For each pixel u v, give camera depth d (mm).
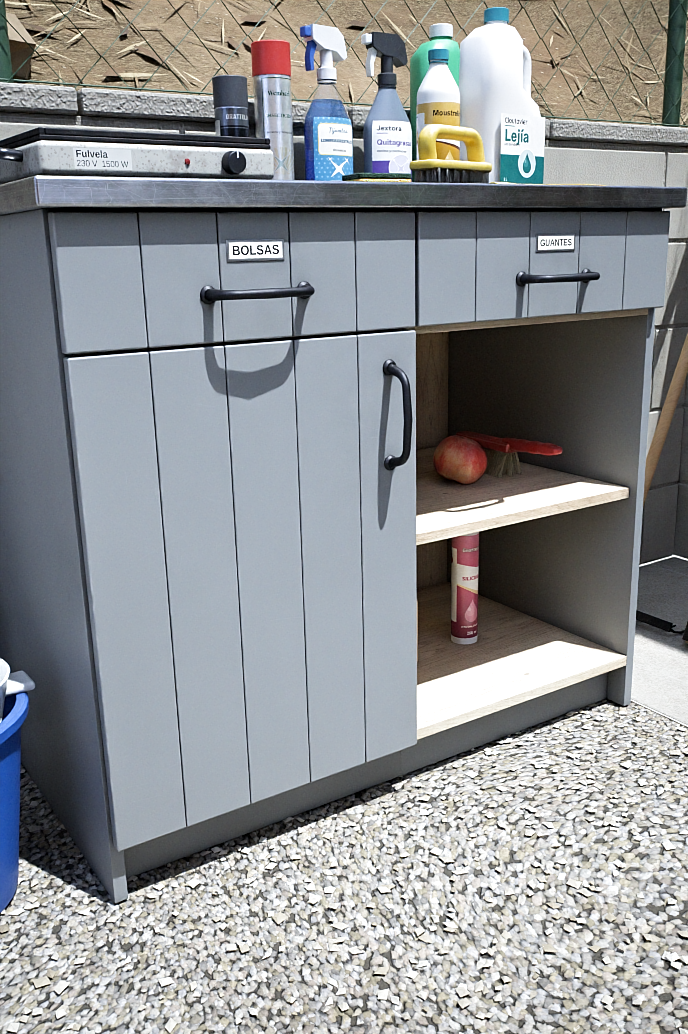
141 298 1070
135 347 1079
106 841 1230
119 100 1524
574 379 1705
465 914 1217
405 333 1275
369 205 1185
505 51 1594
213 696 1236
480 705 1544
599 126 2082
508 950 1153
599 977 1108
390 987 1100
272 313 1162
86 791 1271
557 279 1344
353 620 1334
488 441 1758
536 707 1672
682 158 2251
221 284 1119
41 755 1461
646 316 1553
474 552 1737
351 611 1329
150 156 1234
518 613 1924
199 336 1118
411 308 1272
